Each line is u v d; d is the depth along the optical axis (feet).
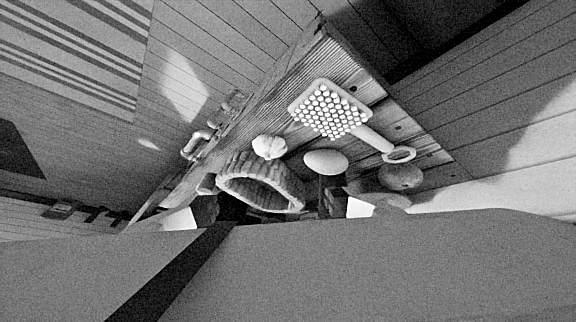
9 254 0.177
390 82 2.660
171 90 3.486
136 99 3.720
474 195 1.242
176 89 3.459
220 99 3.576
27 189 9.050
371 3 2.211
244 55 2.838
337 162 0.996
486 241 0.177
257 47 2.727
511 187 1.133
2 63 3.262
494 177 1.221
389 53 2.659
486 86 1.626
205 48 2.795
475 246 0.171
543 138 1.158
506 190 1.142
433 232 0.192
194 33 2.633
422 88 2.184
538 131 1.195
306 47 1.171
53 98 3.885
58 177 7.474
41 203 9.695
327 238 0.187
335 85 0.723
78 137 5.010
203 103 3.691
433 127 1.771
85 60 3.094
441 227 0.200
